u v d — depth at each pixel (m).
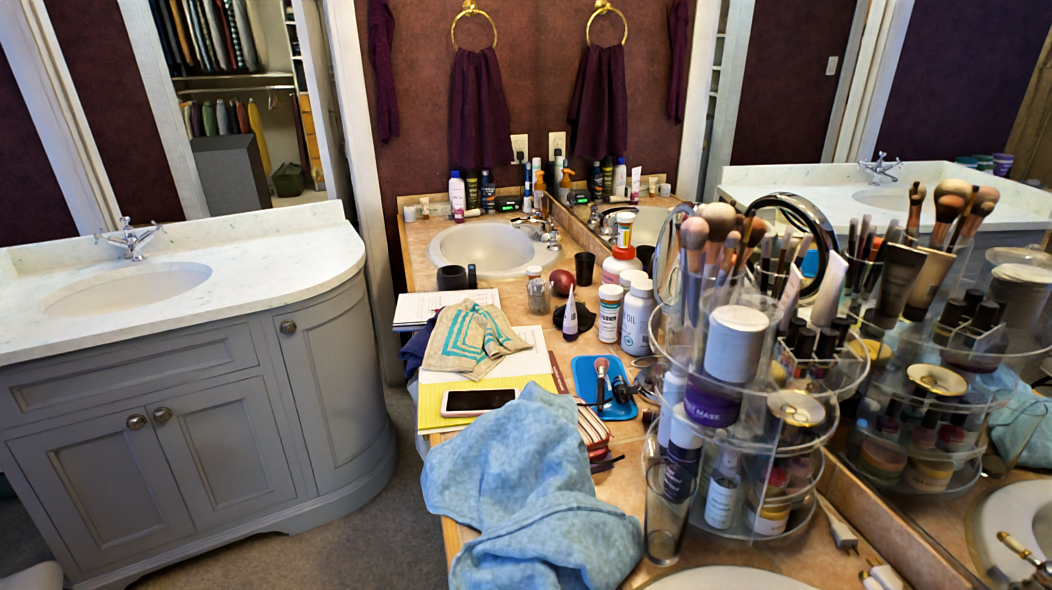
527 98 2.076
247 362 1.476
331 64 2.171
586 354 1.211
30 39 1.623
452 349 1.164
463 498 0.842
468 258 1.978
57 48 1.736
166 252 1.720
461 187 1.982
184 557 1.600
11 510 1.866
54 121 1.723
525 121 2.112
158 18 4.434
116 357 1.320
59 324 1.304
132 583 1.610
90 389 1.329
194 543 1.613
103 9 2.587
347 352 1.664
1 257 1.507
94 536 1.473
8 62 1.640
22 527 1.801
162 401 1.412
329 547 1.710
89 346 1.267
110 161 2.865
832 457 0.810
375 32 1.823
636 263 1.304
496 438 0.869
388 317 2.313
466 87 1.898
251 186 3.254
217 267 1.603
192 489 1.548
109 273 1.592
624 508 0.824
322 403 1.643
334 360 1.627
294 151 5.626
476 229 1.982
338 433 1.721
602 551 0.700
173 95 2.882
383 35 1.825
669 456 0.769
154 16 4.414
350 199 2.463
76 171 1.797
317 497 1.760
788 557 0.744
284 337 1.497
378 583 1.596
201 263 1.635
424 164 2.086
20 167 1.763
